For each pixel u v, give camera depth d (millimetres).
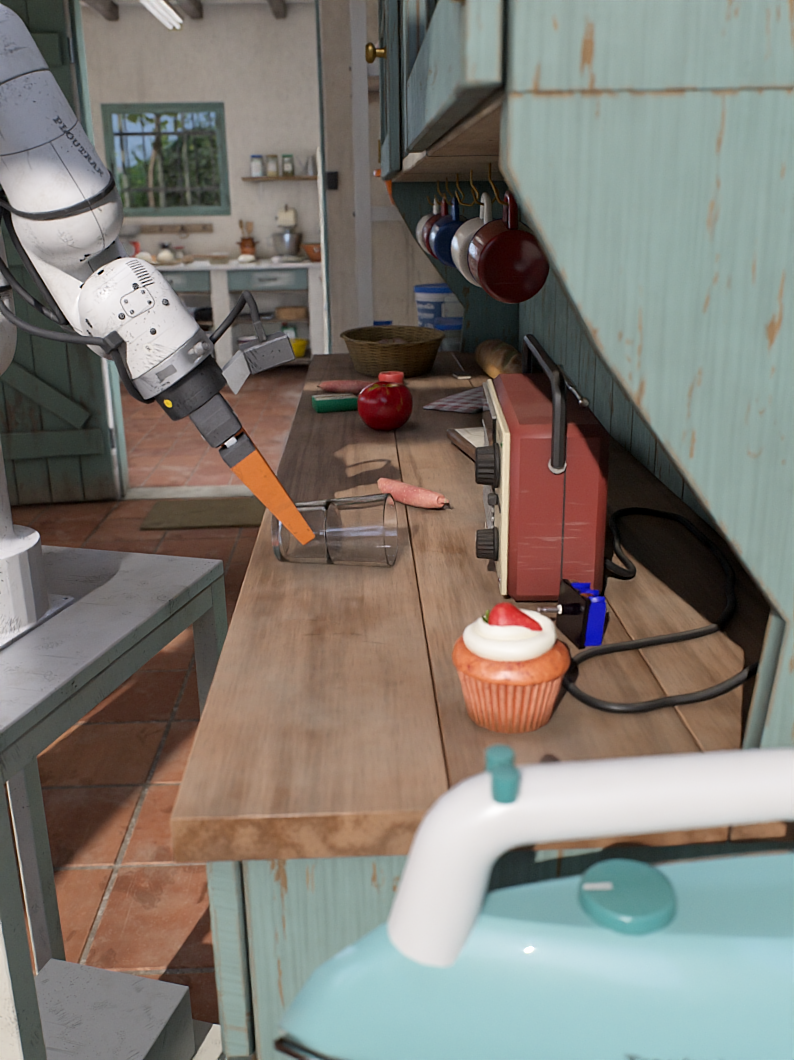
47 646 867
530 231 1032
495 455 827
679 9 455
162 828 2041
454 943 413
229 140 7458
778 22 458
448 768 601
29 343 4069
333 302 4134
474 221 1259
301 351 7460
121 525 4008
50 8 3729
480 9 453
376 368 1955
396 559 956
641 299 494
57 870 1921
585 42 458
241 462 842
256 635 792
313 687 705
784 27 459
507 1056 411
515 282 1026
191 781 592
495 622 634
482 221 1245
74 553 1102
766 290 495
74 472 4259
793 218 485
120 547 3747
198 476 4722
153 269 833
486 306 2242
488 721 639
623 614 820
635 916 409
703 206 482
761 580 543
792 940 405
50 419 4175
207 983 1630
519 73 461
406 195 2163
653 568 921
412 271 4106
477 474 833
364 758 613
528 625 635
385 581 901
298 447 1409
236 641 782
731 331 501
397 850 567
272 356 873
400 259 4090
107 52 7249
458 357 2210
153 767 2270
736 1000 397
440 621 812
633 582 888
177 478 4692
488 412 998
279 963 610
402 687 702
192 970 1663
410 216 2177
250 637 789
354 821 560
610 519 1045
